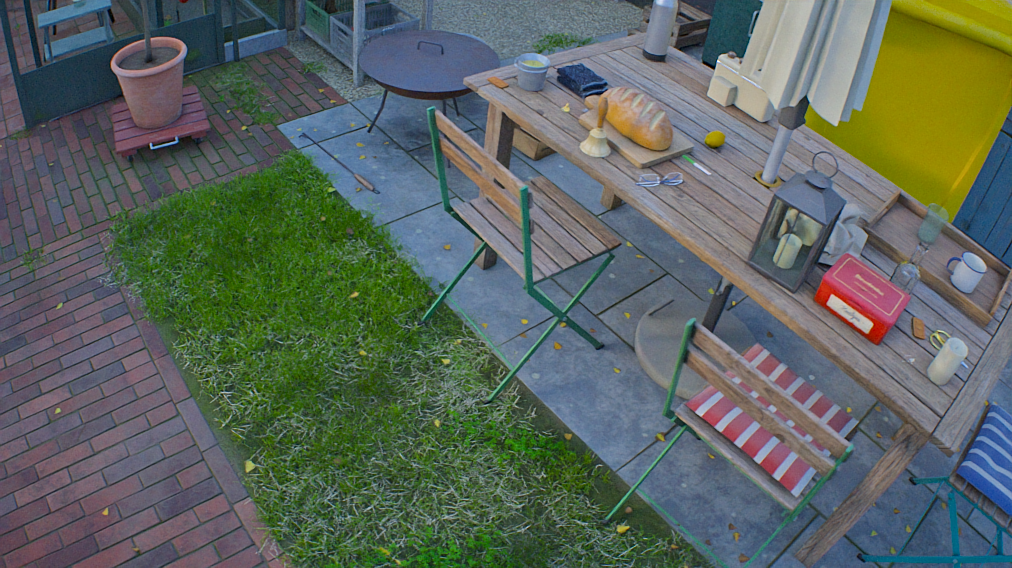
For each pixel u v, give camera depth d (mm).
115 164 2861
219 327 2262
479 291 2536
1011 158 2722
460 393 2189
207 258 2486
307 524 1785
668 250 2821
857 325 1496
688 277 2714
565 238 2073
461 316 2437
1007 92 2082
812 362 2440
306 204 2744
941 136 2282
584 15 4547
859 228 1703
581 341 2410
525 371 2287
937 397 1373
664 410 1632
